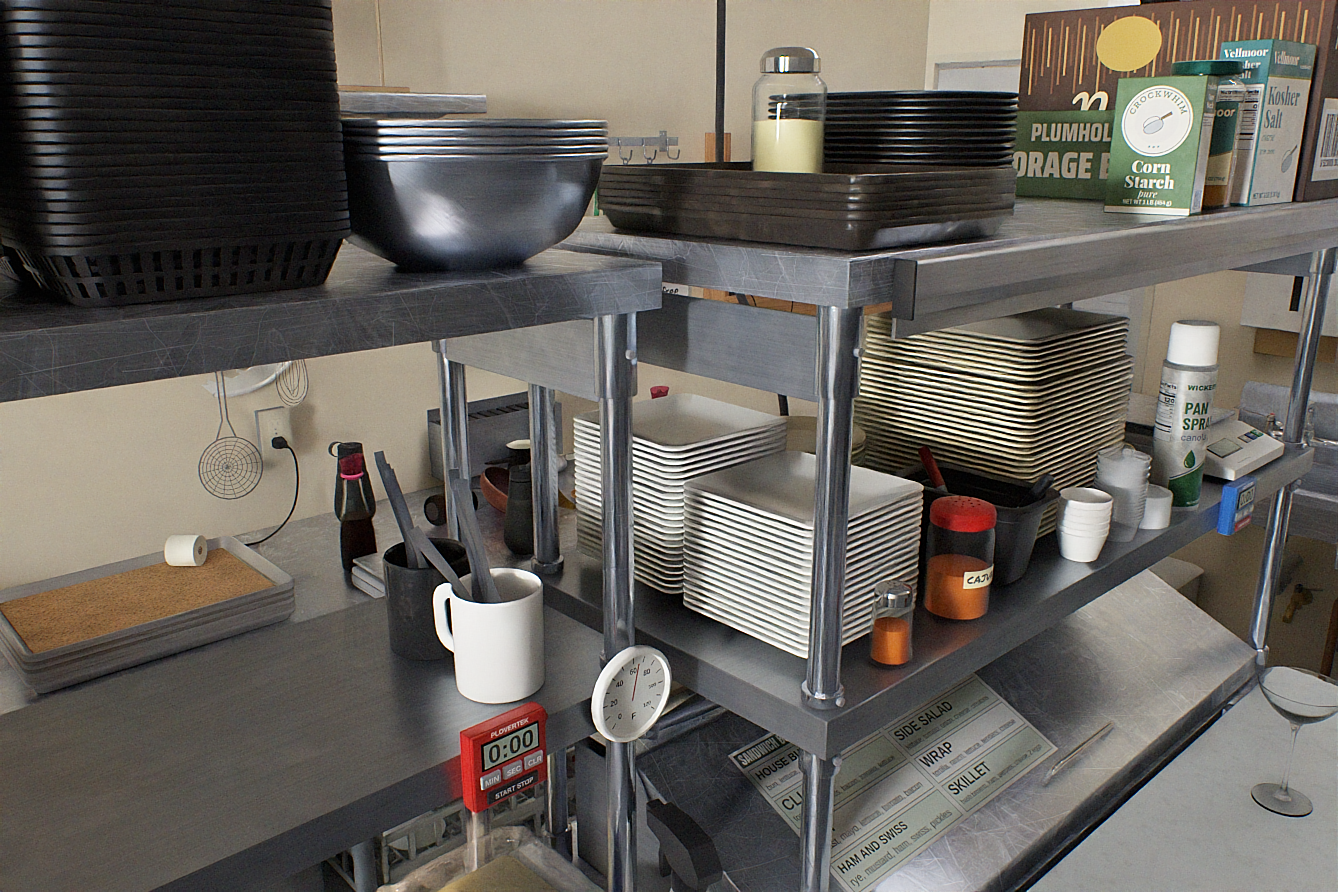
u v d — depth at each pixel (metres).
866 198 0.811
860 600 1.012
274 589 1.987
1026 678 1.545
